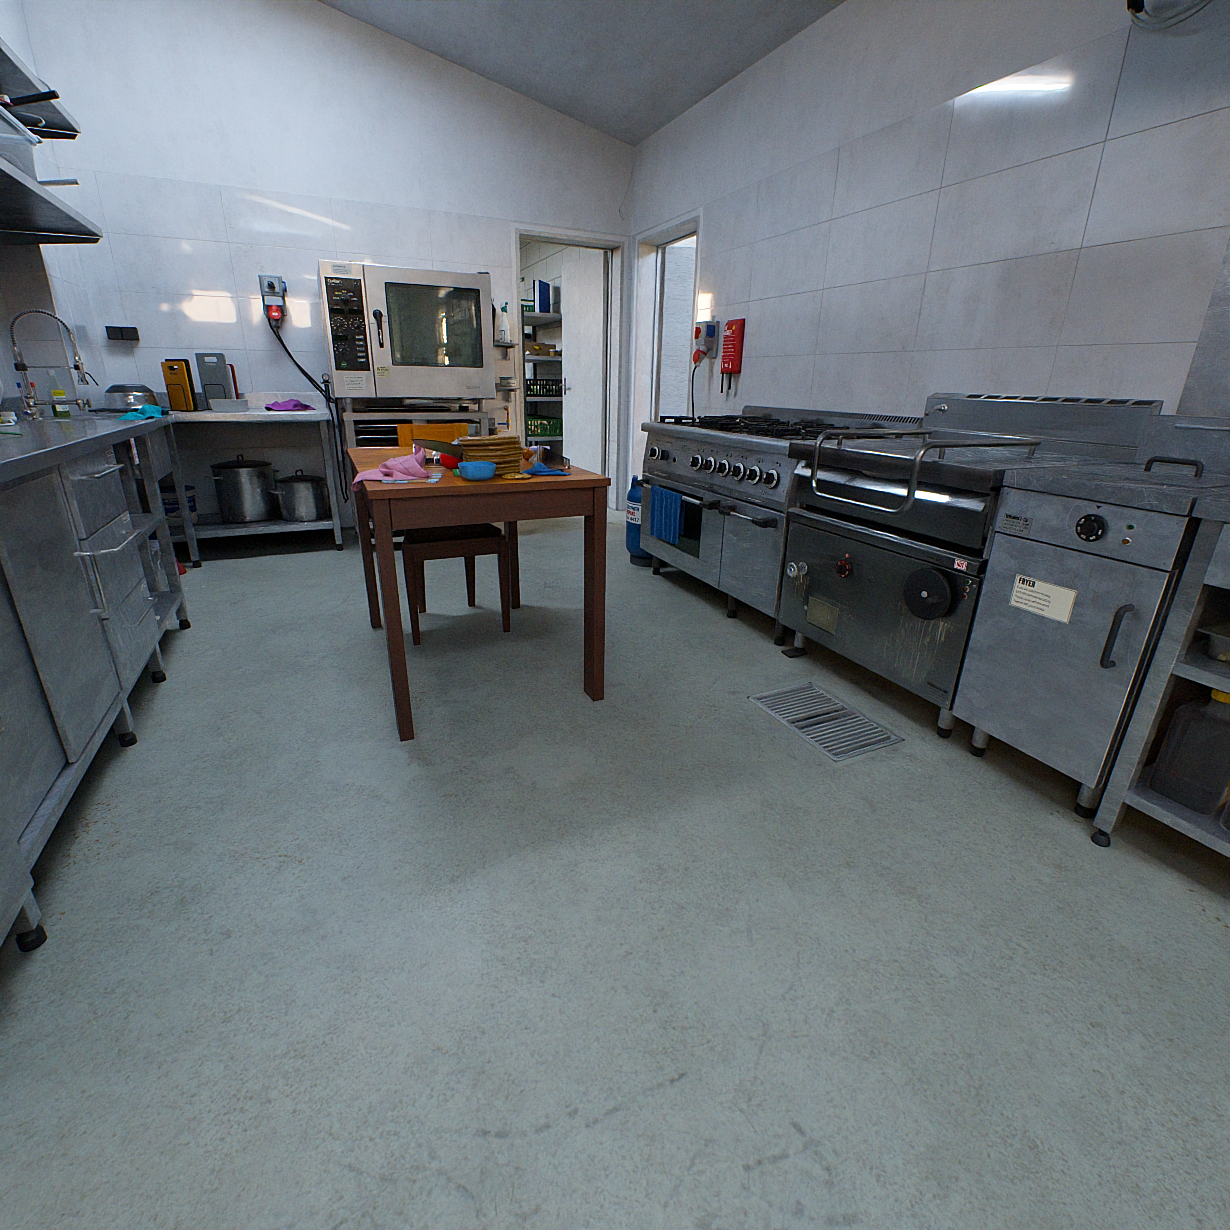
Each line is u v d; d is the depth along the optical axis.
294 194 3.675
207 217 3.536
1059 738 1.531
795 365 3.242
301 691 2.145
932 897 1.327
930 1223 0.797
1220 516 1.178
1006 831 1.532
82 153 3.227
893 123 2.533
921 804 1.629
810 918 1.270
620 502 5.303
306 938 1.197
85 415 3.082
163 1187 0.813
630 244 4.631
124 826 1.480
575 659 2.442
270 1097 0.926
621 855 1.432
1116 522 1.353
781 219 3.188
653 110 3.876
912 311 2.574
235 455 3.984
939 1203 0.817
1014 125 2.108
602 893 1.324
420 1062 0.982
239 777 1.676
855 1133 0.897
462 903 1.289
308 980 1.113
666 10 2.953
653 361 4.856
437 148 3.913
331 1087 0.942
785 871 1.394
